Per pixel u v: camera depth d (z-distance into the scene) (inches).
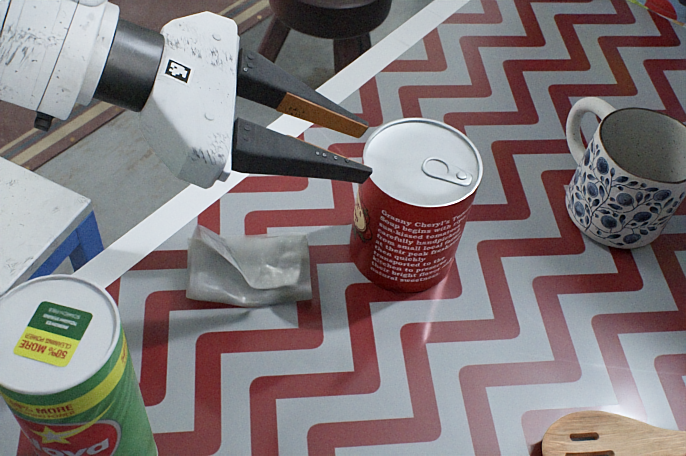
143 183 72.71
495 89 30.58
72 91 16.87
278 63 84.72
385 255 23.02
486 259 25.35
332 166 19.84
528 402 22.28
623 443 21.34
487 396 22.29
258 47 79.42
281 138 19.21
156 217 25.49
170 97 17.69
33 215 29.08
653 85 31.50
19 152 73.65
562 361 23.20
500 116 29.64
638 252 26.03
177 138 17.42
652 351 23.67
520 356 23.20
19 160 73.02
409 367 22.67
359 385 22.19
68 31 16.32
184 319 23.07
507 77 31.09
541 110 30.03
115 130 76.62
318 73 84.23
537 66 31.66
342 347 22.91
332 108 21.09
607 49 32.72
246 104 80.36
